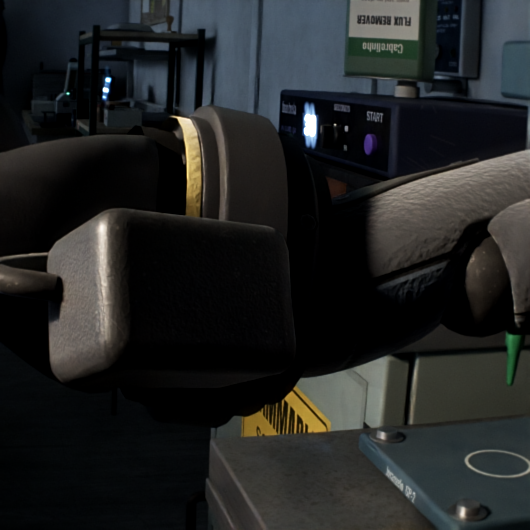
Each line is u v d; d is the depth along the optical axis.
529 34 1.333
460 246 0.181
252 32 2.753
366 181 0.911
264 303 0.108
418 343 0.732
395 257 0.177
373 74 1.133
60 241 0.108
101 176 0.157
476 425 0.651
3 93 5.183
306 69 2.334
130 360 0.097
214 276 0.104
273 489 0.570
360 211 0.186
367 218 0.182
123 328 0.096
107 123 3.300
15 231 0.148
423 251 0.178
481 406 0.766
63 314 0.105
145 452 2.741
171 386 0.113
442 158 0.901
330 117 1.048
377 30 1.120
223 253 0.106
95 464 2.630
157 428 2.935
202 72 3.270
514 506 0.520
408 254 0.177
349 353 0.184
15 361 3.508
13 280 0.103
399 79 1.117
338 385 0.836
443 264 0.179
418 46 1.101
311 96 1.111
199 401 0.174
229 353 0.103
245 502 0.558
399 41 1.110
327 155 1.062
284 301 0.109
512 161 0.196
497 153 0.917
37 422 2.915
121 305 0.097
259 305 0.107
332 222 0.178
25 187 0.150
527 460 0.588
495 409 0.771
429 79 1.139
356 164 0.978
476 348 0.749
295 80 2.420
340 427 0.831
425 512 0.531
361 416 0.779
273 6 2.598
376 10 1.116
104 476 2.554
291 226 0.171
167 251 0.101
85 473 2.564
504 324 0.185
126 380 0.105
